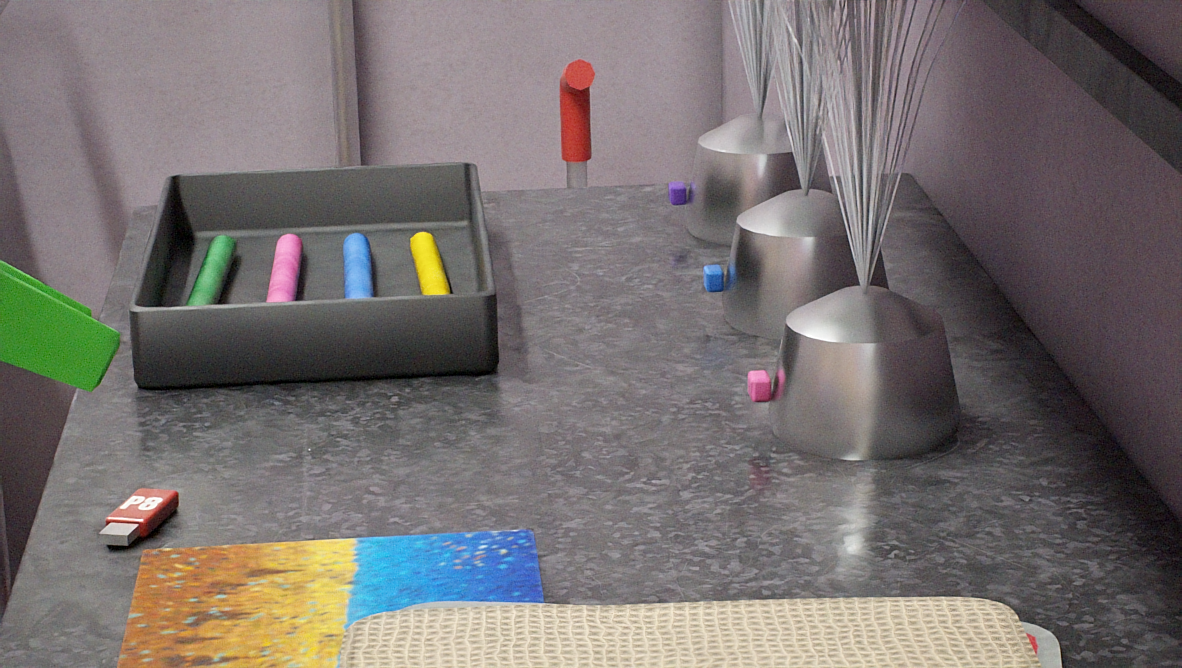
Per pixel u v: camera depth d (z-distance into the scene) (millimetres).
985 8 1429
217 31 2556
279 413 1261
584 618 1016
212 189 1532
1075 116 1249
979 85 1452
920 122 1620
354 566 1080
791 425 1194
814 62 1357
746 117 1528
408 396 1280
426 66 2580
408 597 1049
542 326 1378
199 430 1242
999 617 1008
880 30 1154
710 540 1100
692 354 1329
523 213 1587
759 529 1110
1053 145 1294
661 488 1157
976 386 1273
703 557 1083
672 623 1010
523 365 1319
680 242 1519
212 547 1103
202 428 1245
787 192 1371
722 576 1064
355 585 1061
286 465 1195
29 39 2546
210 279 1408
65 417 2654
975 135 1467
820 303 1203
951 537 1097
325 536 1115
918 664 971
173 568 1083
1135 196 1154
